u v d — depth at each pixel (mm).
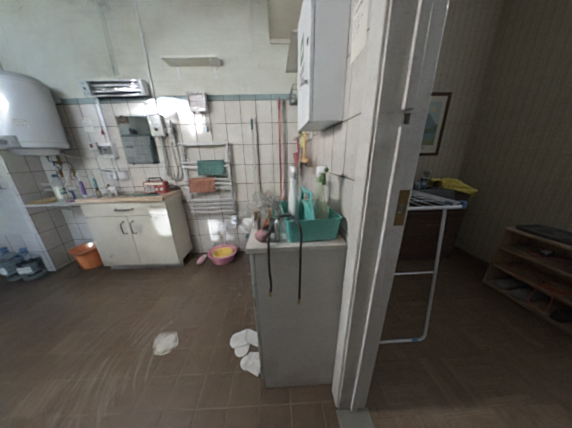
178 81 1700
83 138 1817
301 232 635
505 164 1666
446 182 1749
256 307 761
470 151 1967
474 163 1932
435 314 1332
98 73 1652
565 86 1291
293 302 759
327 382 939
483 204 1861
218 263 1984
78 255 1866
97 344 1169
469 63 1747
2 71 1332
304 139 1249
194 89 1726
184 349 1133
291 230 669
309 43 612
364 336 684
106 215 1724
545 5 1362
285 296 747
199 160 1847
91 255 1954
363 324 674
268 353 851
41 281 1796
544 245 1419
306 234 682
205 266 1997
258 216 733
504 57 1634
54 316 1386
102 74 1656
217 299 1529
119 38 1578
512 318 1277
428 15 380
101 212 1713
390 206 515
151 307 1459
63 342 1184
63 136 1668
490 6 1609
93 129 1794
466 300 1448
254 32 1607
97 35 1564
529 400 848
